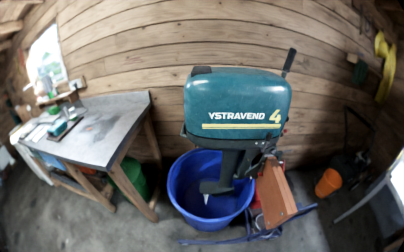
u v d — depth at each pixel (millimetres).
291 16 532
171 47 719
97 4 497
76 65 743
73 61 719
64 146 520
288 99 363
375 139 833
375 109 752
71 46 642
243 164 610
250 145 454
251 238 670
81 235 695
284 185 417
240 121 400
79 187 907
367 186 780
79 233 703
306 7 466
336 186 853
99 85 857
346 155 1005
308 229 744
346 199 814
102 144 547
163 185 1308
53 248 427
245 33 647
